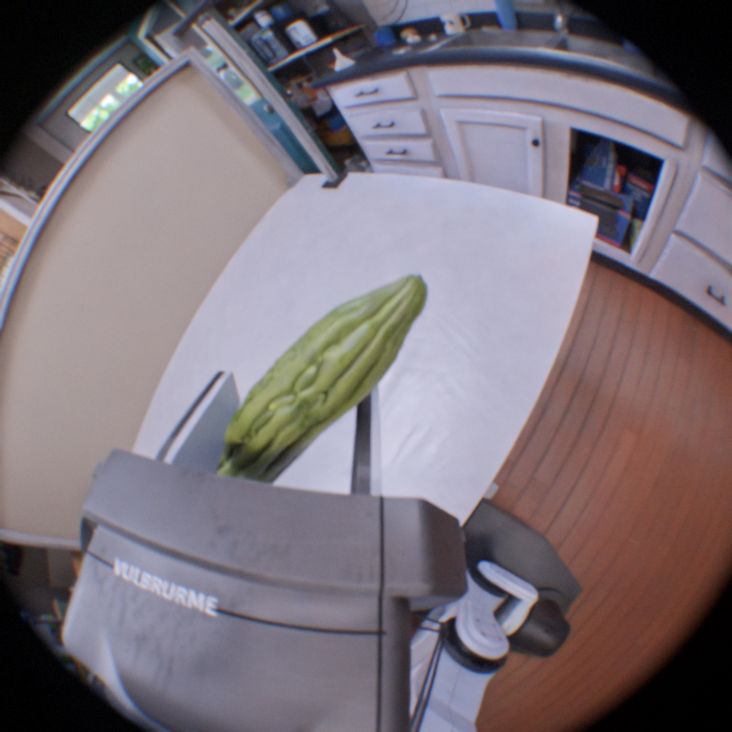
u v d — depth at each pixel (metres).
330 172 0.643
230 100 0.467
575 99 0.379
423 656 0.284
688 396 0.631
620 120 0.333
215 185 0.611
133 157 0.399
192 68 0.345
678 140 0.228
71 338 0.469
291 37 0.734
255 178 0.687
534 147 0.635
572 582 0.554
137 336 0.633
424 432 0.380
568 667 0.479
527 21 0.373
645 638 0.357
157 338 0.687
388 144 1.007
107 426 0.631
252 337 0.594
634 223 0.680
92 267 0.454
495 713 0.487
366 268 0.519
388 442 0.397
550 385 0.938
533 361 0.345
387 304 0.083
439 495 0.344
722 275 0.377
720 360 0.557
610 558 0.618
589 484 0.761
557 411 0.899
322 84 0.770
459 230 0.460
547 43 0.323
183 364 0.701
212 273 0.742
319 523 0.056
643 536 0.578
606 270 0.936
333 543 0.053
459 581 0.055
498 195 0.450
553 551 0.624
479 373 0.373
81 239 0.398
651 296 0.805
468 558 0.730
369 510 0.060
